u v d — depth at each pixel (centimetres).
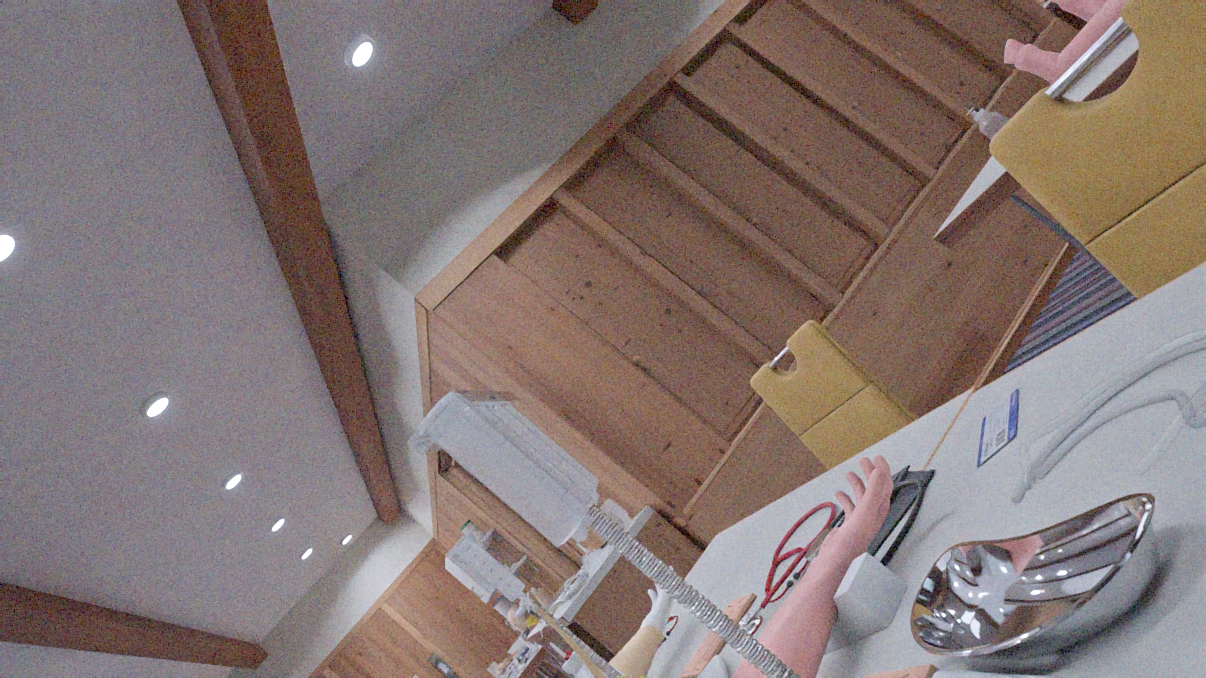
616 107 404.3
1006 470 92.1
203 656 633.0
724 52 436.4
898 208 417.7
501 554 693.9
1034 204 425.8
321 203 360.4
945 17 465.4
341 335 436.3
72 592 415.7
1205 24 89.9
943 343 385.8
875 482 99.2
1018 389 107.0
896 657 83.2
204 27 227.6
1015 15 482.8
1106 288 343.8
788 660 87.3
